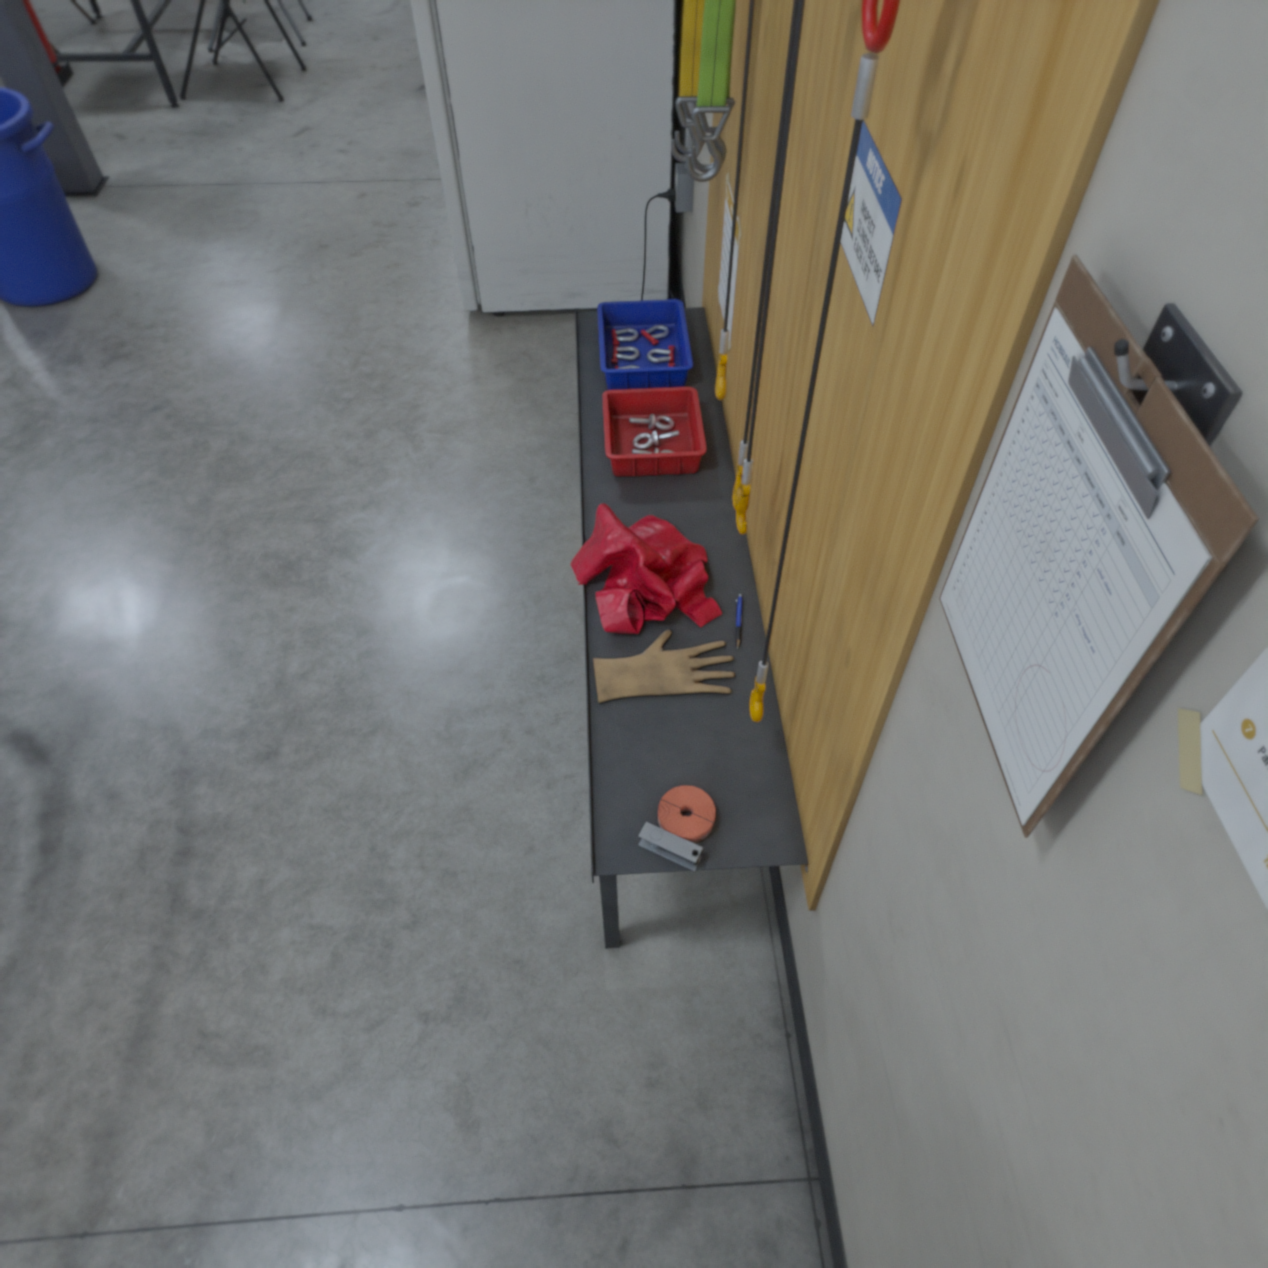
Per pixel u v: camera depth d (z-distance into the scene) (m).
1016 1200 0.777
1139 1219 0.592
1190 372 0.487
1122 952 0.591
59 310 3.233
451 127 2.707
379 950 1.813
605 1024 1.723
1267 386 0.442
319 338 3.127
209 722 2.152
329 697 2.194
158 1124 1.627
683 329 2.296
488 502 2.617
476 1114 1.630
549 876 1.907
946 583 0.784
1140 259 0.537
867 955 1.198
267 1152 1.598
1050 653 0.610
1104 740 0.598
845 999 1.329
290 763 2.081
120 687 2.217
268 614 2.359
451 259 3.445
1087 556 0.558
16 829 1.985
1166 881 0.540
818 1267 1.491
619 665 1.712
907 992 1.038
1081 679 0.572
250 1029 1.724
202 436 2.805
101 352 3.078
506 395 2.927
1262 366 0.444
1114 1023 0.606
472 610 2.363
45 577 2.443
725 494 2.019
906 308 0.896
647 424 2.167
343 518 2.578
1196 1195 0.531
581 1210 1.540
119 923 1.853
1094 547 0.550
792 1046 1.697
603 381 2.279
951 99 0.768
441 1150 1.596
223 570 2.456
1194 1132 0.529
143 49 4.699
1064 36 0.588
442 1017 1.733
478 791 2.032
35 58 3.411
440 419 2.852
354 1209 1.544
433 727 2.139
